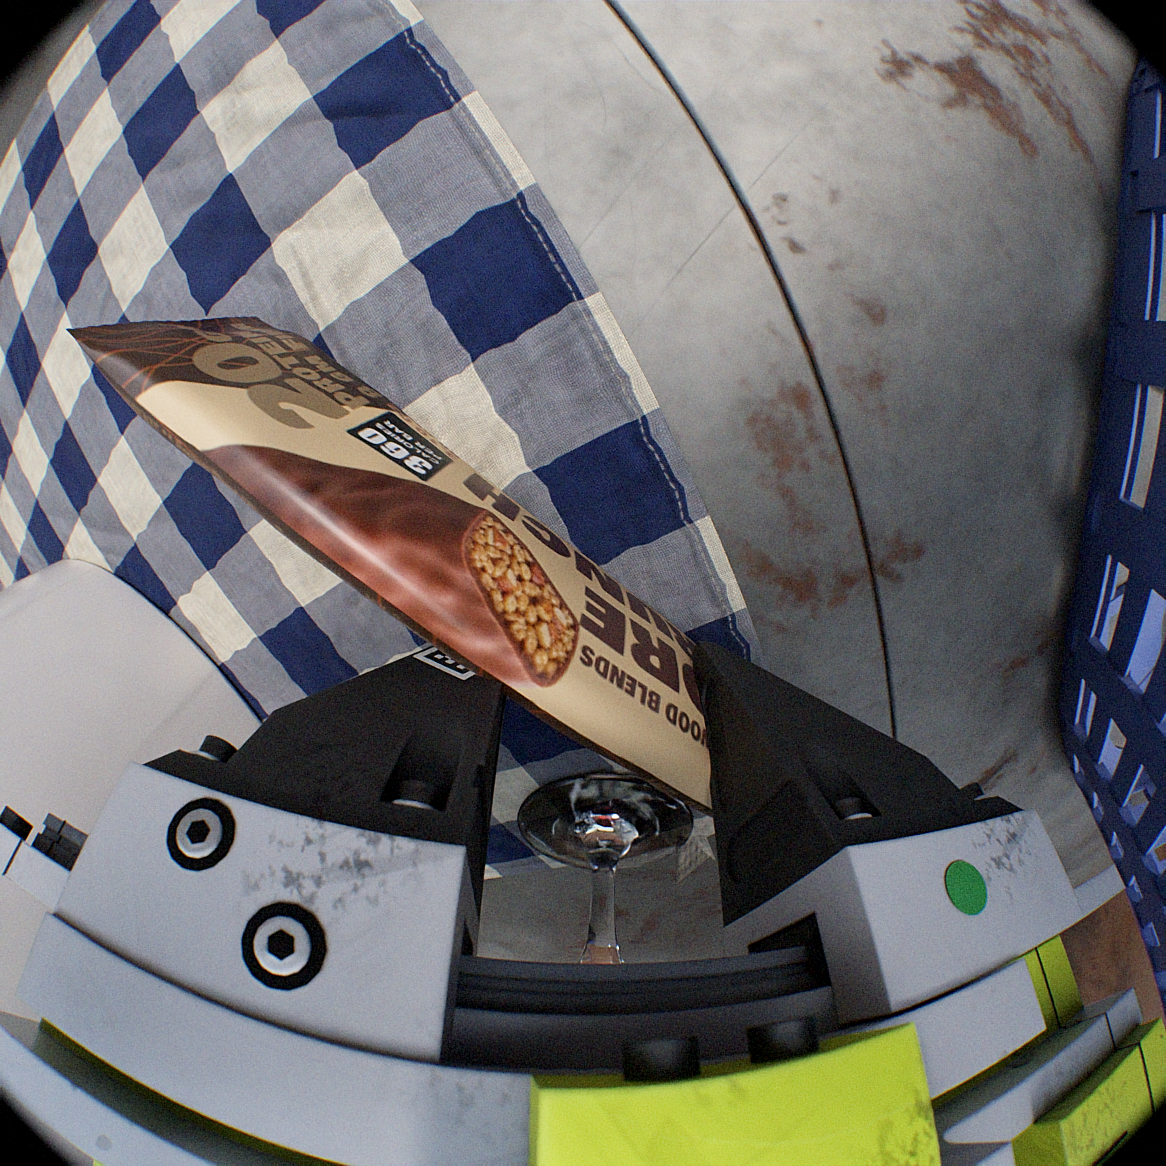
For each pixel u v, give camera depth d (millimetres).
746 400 107
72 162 58
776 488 118
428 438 101
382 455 80
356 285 95
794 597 133
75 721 93
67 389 103
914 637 137
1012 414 99
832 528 122
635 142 78
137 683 122
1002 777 177
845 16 50
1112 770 176
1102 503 99
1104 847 249
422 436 99
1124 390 77
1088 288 74
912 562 125
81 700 99
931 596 130
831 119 69
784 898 53
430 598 70
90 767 91
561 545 110
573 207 87
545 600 85
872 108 65
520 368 105
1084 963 232
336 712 58
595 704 78
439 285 95
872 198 78
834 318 95
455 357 104
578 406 109
